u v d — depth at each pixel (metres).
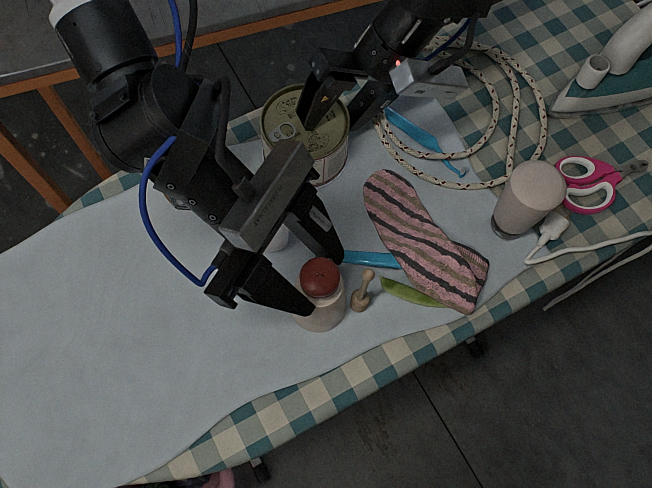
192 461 0.575
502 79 0.754
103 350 0.614
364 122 0.686
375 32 0.566
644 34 0.630
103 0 0.401
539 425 1.439
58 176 1.676
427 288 0.624
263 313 0.631
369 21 1.908
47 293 0.636
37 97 1.776
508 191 0.586
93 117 0.414
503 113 0.734
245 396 0.598
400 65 0.529
